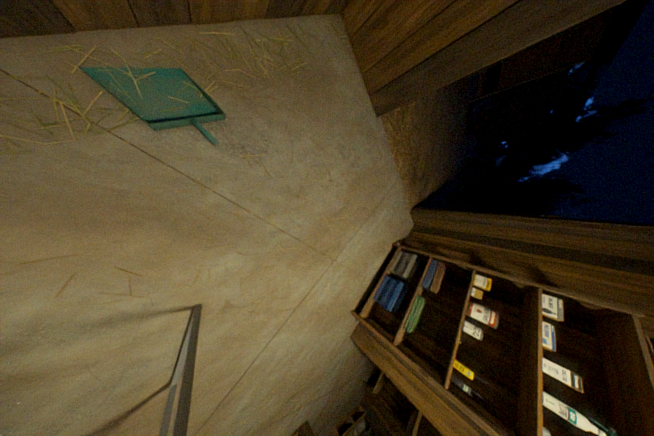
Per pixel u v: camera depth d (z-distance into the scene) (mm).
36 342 406
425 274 1585
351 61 960
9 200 349
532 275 1423
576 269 1326
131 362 539
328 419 1743
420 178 2354
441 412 1088
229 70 565
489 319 1146
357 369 2074
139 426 588
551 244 1513
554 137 18349
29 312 391
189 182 552
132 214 476
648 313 1020
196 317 578
